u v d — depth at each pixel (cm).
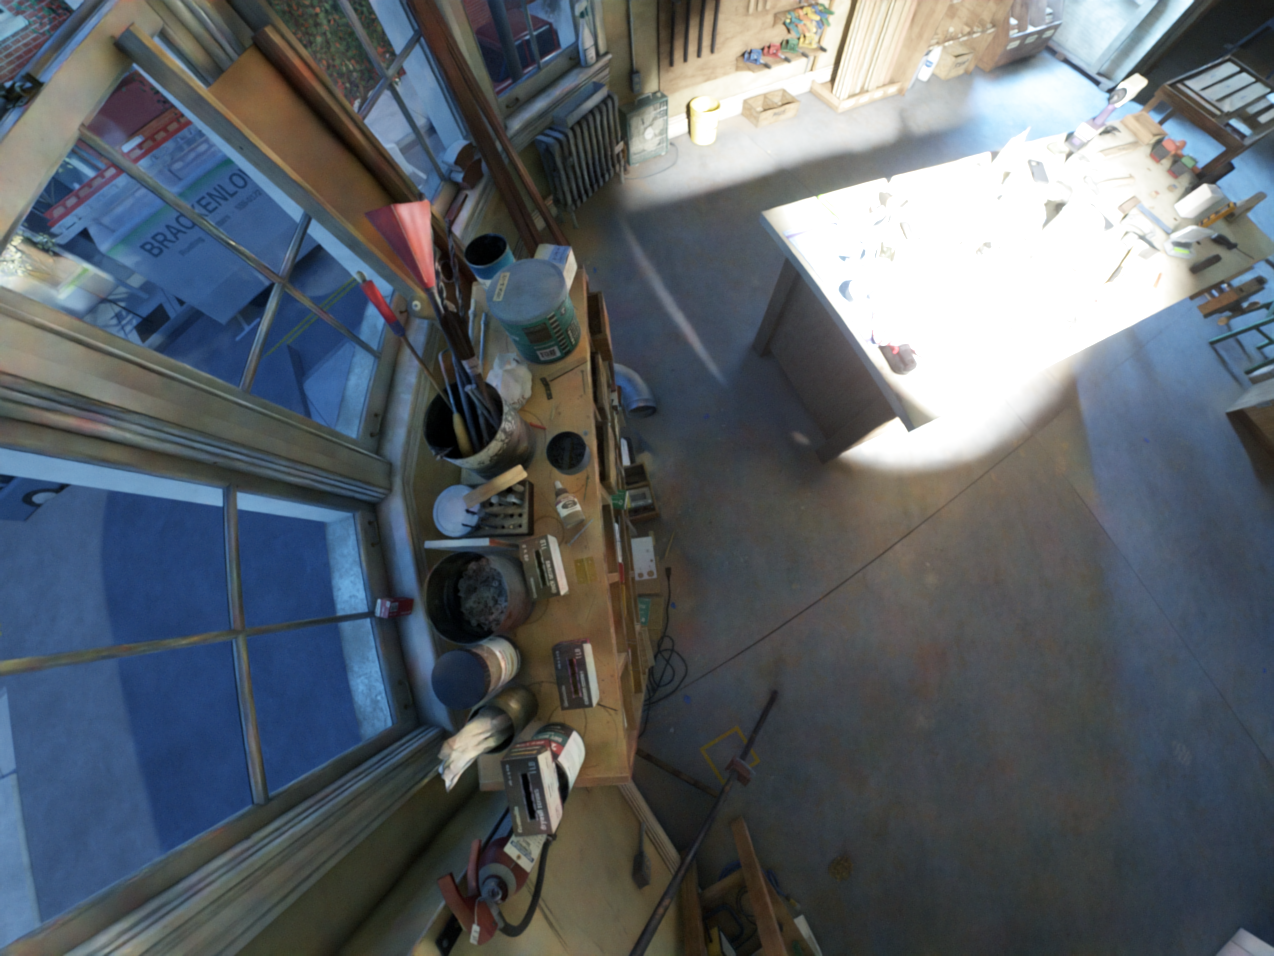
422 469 146.8
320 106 77.4
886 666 165.1
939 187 122.9
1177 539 172.9
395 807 76.9
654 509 184.9
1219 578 166.8
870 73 247.8
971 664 163.3
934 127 252.2
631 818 137.6
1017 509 180.2
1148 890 134.2
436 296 50.7
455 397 65.2
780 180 237.4
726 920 117.9
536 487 74.7
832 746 157.7
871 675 164.5
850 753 156.6
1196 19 232.9
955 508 181.5
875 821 148.8
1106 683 157.6
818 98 261.2
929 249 117.7
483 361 81.1
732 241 224.0
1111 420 190.6
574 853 94.3
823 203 122.0
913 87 265.3
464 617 65.3
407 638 111.5
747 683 166.0
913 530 180.3
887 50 233.4
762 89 247.2
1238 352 200.1
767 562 178.5
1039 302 108.1
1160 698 154.3
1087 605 167.1
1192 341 202.7
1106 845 140.1
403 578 116.0
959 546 176.9
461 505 68.9
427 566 131.1
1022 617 167.3
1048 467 185.0
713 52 205.3
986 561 174.6
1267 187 237.9
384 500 122.3
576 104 180.6
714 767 157.4
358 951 51.7
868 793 151.9
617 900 96.4
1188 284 113.7
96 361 48.6
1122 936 130.3
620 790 144.3
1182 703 153.1
